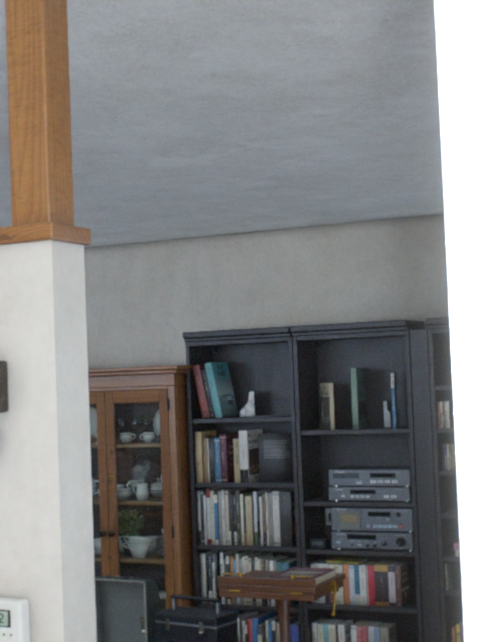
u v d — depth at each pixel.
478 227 0.347
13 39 2.085
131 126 3.631
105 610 5.734
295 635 5.941
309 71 3.056
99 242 6.594
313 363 6.133
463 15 0.351
